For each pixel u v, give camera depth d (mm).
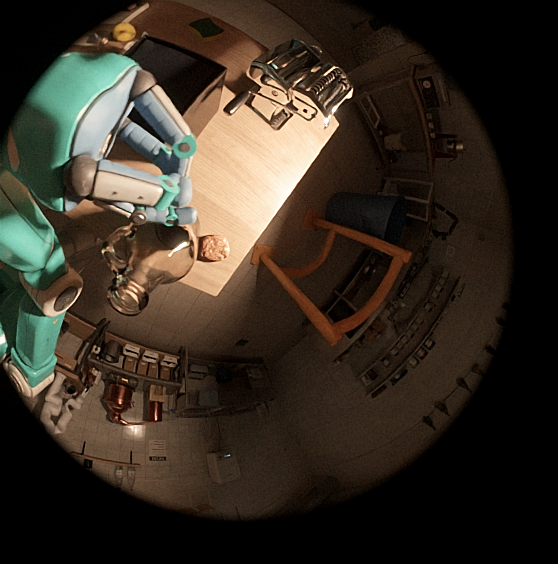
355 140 1223
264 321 1955
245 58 189
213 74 132
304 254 1652
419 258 1170
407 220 1654
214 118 261
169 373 1622
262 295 1715
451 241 921
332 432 1013
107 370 795
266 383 2463
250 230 411
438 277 953
